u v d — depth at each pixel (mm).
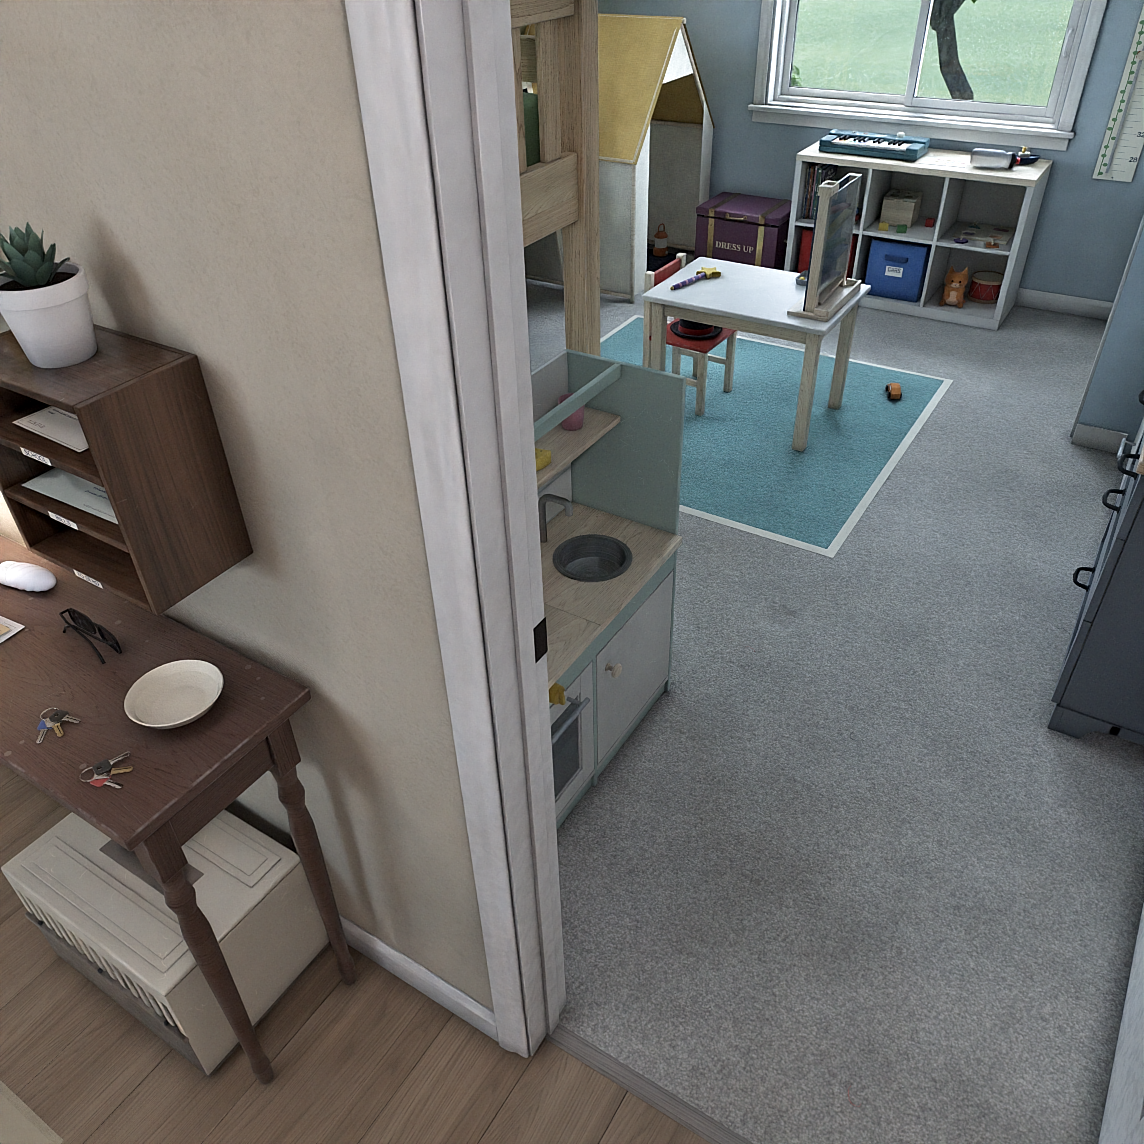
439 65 761
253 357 1078
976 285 4515
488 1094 1693
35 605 1591
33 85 1034
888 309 4608
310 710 1483
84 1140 1649
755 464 3451
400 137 789
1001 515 3147
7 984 1889
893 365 4113
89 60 963
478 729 1221
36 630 1537
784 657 2609
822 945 1909
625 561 2113
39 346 1091
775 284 3546
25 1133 1656
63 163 1079
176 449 1152
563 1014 1808
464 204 840
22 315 1063
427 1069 1732
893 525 3116
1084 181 4219
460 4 760
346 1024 1804
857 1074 1703
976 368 4066
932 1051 1733
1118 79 3961
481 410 962
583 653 1952
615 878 2050
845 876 2038
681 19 4330
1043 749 2314
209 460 1200
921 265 4454
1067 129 4138
